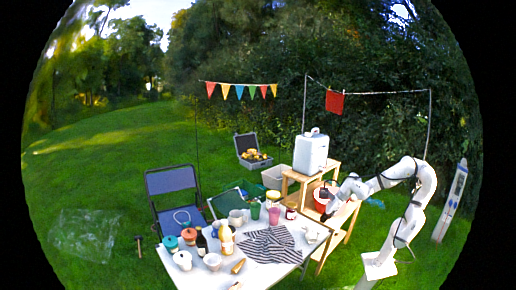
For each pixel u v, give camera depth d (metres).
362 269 1.211
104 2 12.182
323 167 1.324
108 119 11.060
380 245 1.429
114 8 14.667
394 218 1.774
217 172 3.220
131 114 13.088
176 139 5.296
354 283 1.081
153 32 27.397
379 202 2.140
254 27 8.140
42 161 2.775
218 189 2.681
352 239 1.627
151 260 1.294
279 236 1.038
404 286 0.803
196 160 3.693
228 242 0.858
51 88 8.433
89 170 2.867
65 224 1.238
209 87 2.109
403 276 0.927
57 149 4.056
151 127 7.159
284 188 1.403
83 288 0.602
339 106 2.499
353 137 3.424
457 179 0.937
